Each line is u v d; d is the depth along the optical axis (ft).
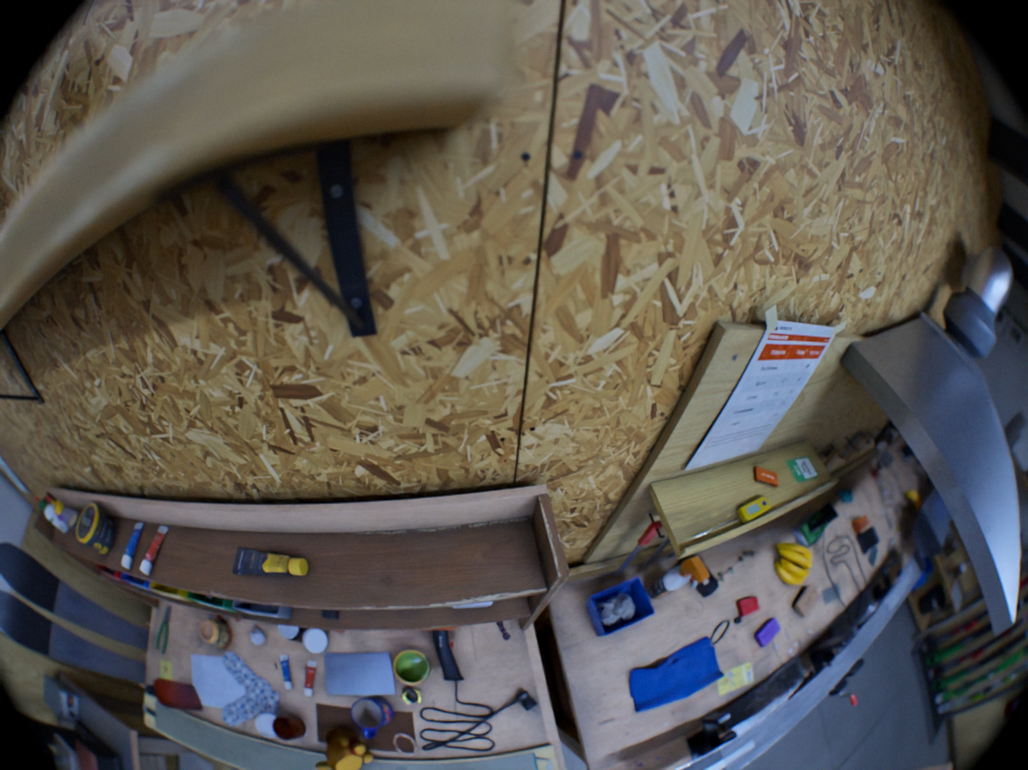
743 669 2.082
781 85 0.455
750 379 1.253
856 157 0.575
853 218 0.775
